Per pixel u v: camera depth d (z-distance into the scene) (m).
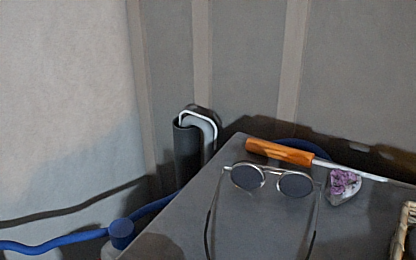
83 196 0.884
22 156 0.691
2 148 0.644
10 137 0.655
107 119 0.885
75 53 0.738
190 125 0.800
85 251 0.946
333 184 0.512
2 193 0.669
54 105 0.729
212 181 0.554
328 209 0.501
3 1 0.561
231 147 0.624
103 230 0.711
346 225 0.475
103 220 0.981
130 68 0.905
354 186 0.501
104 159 0.917
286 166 0.581
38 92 0.685
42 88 0.691
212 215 0.497
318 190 0.533
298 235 0.464
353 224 0.476
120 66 0.871
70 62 0.734
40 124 0.711
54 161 0.771
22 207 0.722
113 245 0.655
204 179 0.558
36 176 0.736
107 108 0.874
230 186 0.545
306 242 0.454
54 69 0.703
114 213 1.017
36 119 0.698
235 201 0.519
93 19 0.752
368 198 0.515
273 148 0.581
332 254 0.437
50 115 0.727
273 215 0.495
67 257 0.887
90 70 0.790
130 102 0.944
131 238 0.648
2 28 0.576
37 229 0.774
